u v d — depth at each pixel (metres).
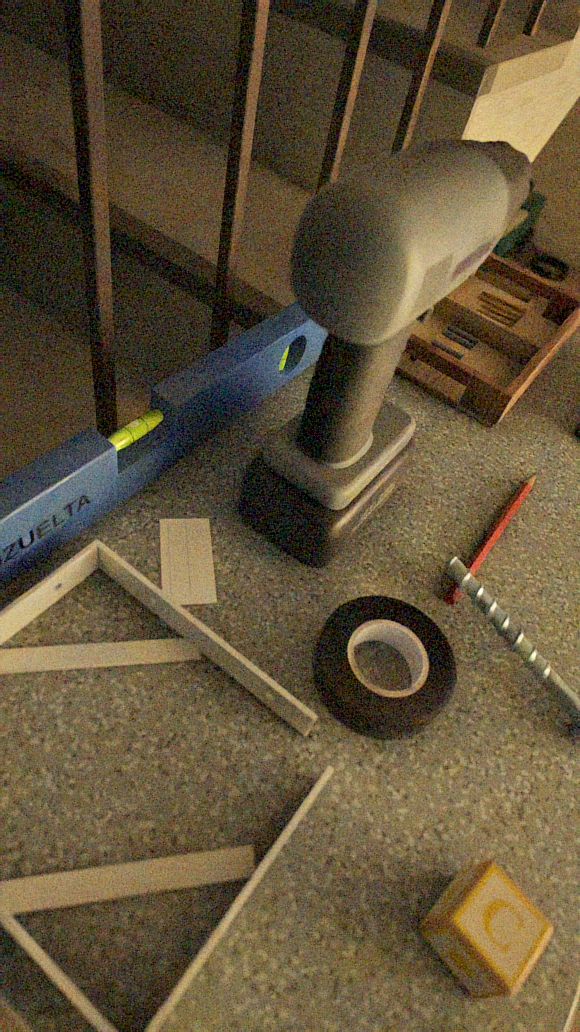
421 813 0.301
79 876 0.257
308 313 0.262
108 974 0.241
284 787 0.297
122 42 0.824
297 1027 0.241
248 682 0.318
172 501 0.393
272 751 0.306
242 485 0.412
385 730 0.309
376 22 0.630
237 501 0.402
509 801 0.312
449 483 0.449
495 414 0.485
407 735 0.318
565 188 2.331
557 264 2.413
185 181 0.731
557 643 0.378
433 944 0.262
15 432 0.681
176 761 0.295
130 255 0.650
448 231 0.241
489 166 0.270
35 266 0.769
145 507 0.386
